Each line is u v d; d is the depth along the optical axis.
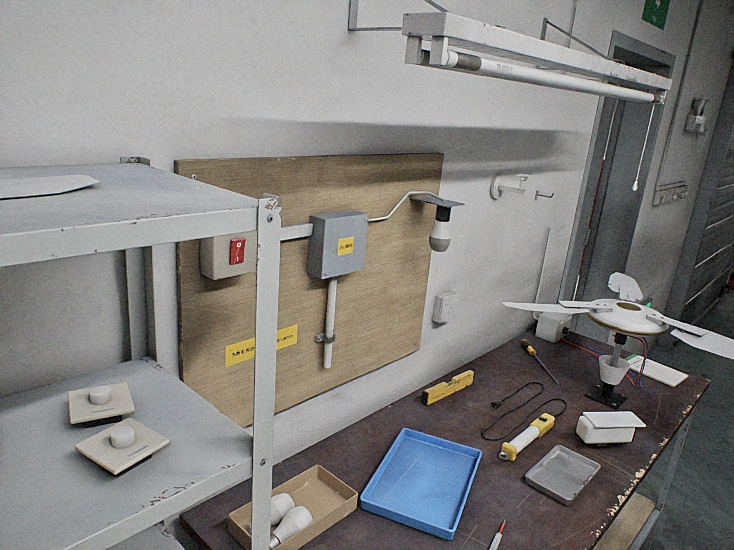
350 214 1.280
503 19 1.620
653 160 3.087
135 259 0.958
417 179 1.496
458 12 1.458
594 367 2.073
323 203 1.261
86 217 0.545
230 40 1.000
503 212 1.948
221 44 0.990
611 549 1.985
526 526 1.252
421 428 1.593
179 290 1.053
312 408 1.466
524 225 2.100
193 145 1.005
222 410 1.209
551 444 1.570
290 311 1.279
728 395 3.762
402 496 1.307
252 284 1.173
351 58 1.227
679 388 1.966
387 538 1.183
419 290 1.654
